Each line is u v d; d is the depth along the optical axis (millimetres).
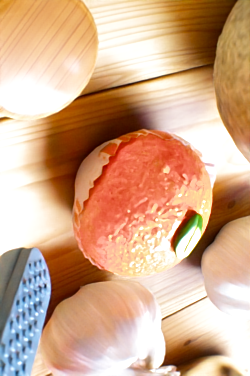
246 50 140
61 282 199
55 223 182
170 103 184
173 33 169
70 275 199
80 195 160
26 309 130
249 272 212
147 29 163
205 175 161
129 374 177
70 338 175
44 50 118
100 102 167
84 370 175
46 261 189
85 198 156
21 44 114
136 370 177
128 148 156
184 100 187
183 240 153
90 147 174
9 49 113
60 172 172
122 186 149
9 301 124
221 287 216
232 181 227
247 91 142
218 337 293
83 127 168
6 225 171
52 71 122
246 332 311
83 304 183
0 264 142
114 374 176
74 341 174
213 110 198
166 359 273
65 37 119
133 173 150
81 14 118
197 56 180
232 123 155
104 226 152
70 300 190
